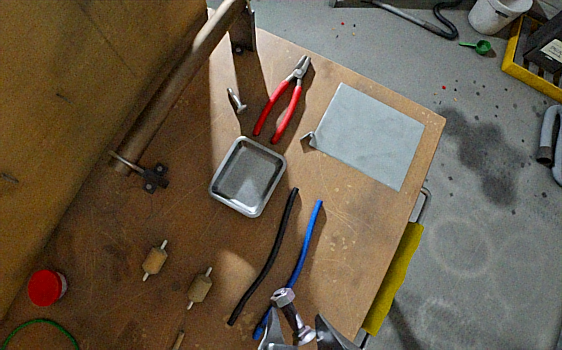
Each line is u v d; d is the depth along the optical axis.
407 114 0.581
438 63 1.641
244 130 0.571
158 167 0.544
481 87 1.604
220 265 0.509
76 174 0.514
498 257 1.363
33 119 0.376
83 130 0.481
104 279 0.500
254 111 0.581
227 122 0.575
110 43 0.442
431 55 1.654
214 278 0.503
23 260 0.472
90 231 0.521
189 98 0.588
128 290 0.496
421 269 1.354
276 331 0.227
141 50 0.520
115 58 0.470
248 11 0.511
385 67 1.628
